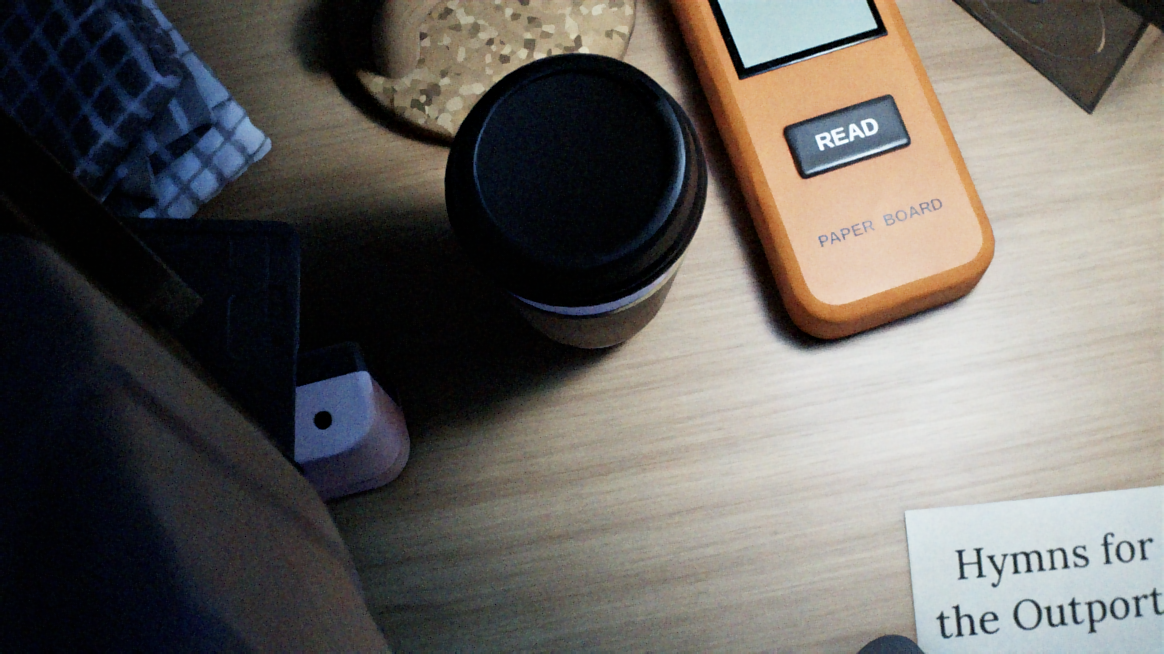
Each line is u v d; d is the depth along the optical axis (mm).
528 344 468
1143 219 467
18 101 434
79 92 423
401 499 458
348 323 473
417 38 467
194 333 332
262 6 504
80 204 163
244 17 504
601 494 455
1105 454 448
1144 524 441
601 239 365
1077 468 448
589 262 362
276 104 494
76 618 104
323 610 135
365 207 483
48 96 429
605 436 459
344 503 459
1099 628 434
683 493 453
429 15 483
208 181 470
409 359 469
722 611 444
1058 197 470
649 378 463
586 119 372
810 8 464
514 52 478
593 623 445
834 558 446
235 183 488
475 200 368
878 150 450
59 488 112
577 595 447
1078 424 451
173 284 182
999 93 481
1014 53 484
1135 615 434
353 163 487
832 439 455
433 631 447
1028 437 451
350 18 486
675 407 460
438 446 462
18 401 117
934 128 453
